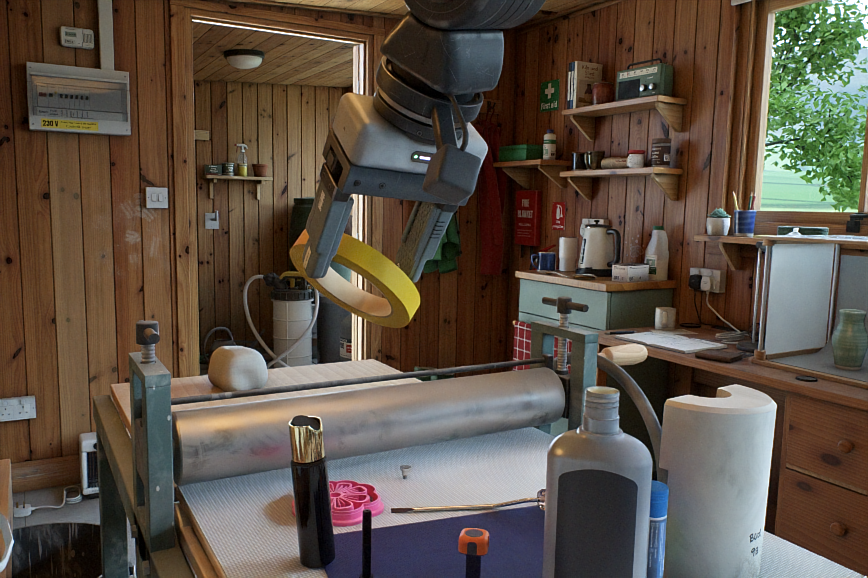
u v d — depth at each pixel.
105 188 2.975
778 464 2.643
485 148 0.484
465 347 3.959
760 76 2.690
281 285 4.767
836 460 1.855
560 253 3.361
